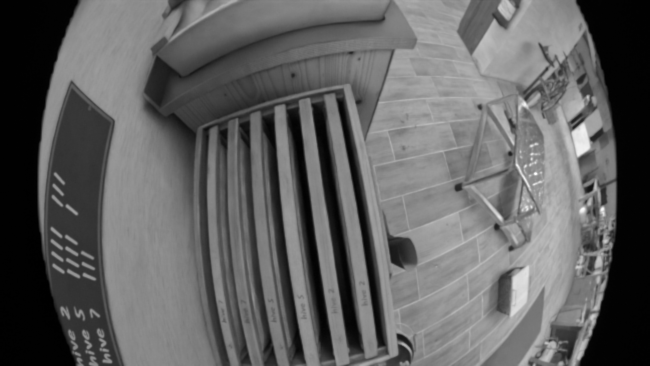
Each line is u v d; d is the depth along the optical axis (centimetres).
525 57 94.2
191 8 32.4
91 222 10.4
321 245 33.3
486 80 137.5
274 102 39.1
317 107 42.6
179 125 42.6
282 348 29.0
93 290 7.5
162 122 34.6
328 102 39.4
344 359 28.5
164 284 28.4
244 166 40.5
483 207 103.3
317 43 32.4
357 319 33.9
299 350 34.9
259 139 37.9
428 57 139.3
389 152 119.0
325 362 29.2
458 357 86.1
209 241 33.4
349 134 42.0
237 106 45.0
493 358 79.6
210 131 38.8
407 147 119.7
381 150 119.4
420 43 143.3
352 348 32.3
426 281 101.0
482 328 89.1
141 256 23.2
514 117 116.8
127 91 20.4
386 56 40.6
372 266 36.6
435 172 115.9
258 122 38.7
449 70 136.8
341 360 28.4
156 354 18.1
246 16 26.1
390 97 128.3
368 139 121.1
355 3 28.9
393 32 33.3
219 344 29.2
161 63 29.3
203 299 30.1
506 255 100.1
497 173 78.9
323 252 33.0
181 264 36.6
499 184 113.1
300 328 30.0
